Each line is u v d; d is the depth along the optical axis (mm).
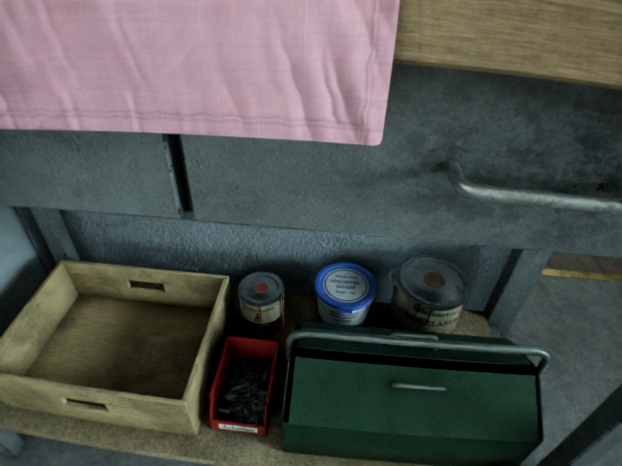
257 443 712
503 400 630
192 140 277
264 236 944
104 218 946
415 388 615
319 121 205
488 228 303
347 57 184
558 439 882
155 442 703
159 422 695
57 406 703
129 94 202
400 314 832
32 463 793
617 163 258
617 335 1121
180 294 914
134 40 186
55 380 775
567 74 188
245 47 185
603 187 270
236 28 180
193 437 714
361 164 278
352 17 175
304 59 186
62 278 885
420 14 178
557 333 1124
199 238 963
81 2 177
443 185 283
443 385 640
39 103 208
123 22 181
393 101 247
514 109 243
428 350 693
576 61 183
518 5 171
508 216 294
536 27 176
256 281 865
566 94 233
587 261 1375
